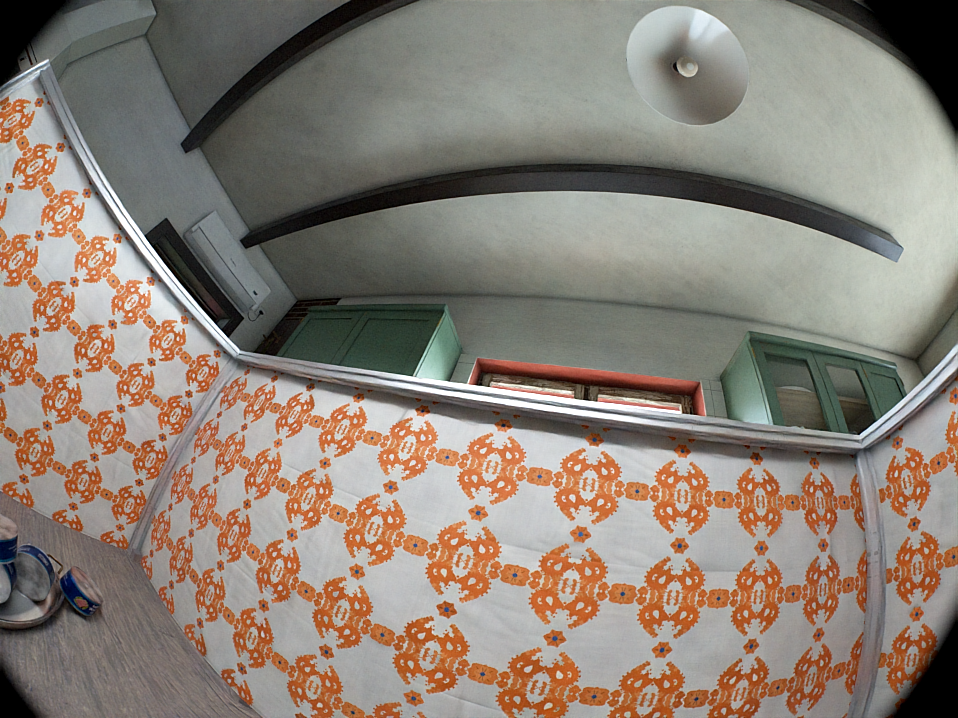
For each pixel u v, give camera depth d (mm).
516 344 1649
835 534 210
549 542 368
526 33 676
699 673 192
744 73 295
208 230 1529
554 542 366
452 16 660
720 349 1299
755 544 271
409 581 368
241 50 751
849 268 730
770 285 1116
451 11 640
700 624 237
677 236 1196
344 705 248
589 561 339
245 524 459
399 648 306
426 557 387
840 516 220
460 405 534
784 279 1040
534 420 489
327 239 1924
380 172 1409
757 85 457
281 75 926
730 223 1003
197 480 545
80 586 148
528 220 1442
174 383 597
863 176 381
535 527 385
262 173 1513
